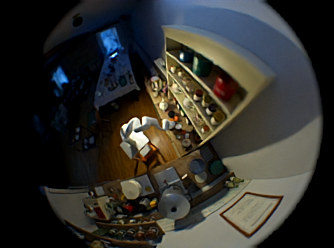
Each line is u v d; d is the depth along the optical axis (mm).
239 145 710
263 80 184
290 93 166
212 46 327
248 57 222
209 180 1024
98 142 2162
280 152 283
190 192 962
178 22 643
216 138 1081
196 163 1143
